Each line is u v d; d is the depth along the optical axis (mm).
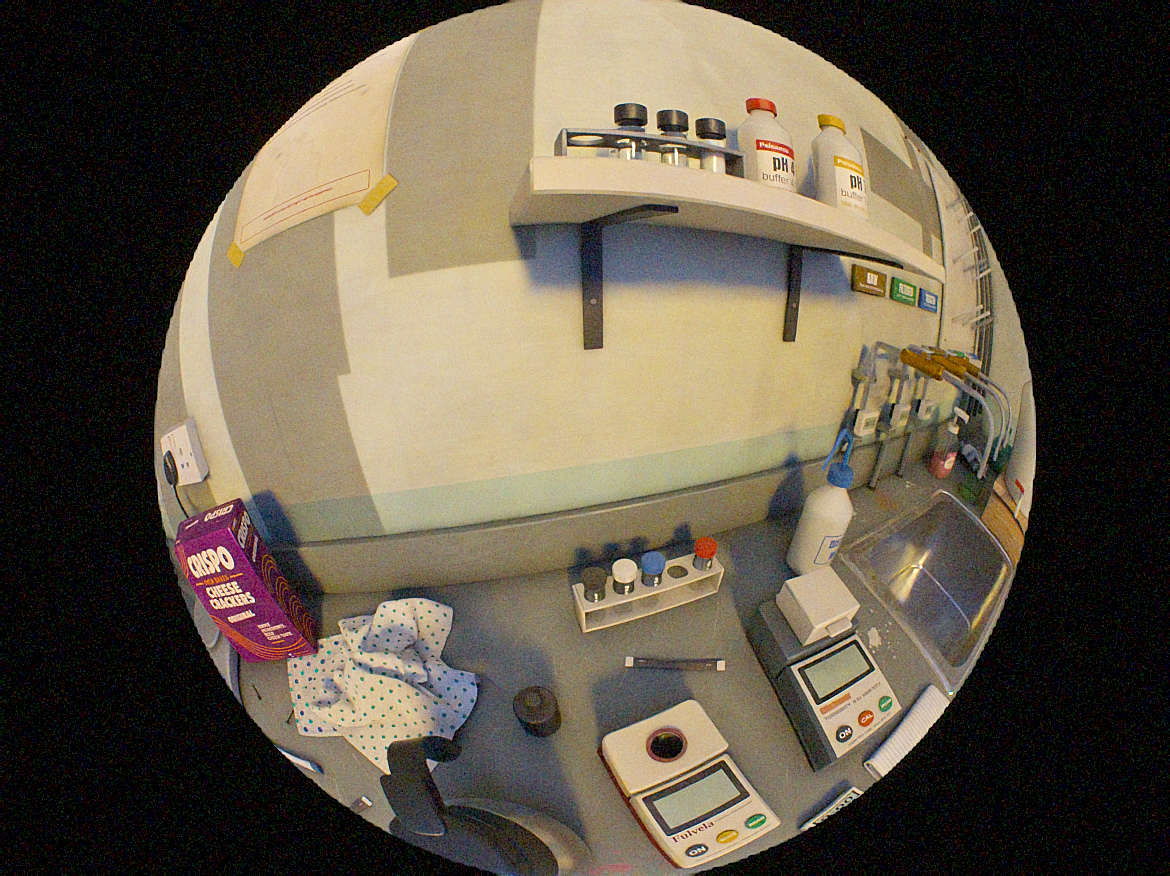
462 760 254
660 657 377
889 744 179
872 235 200
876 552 510
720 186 166
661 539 530
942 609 495
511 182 299
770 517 586
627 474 484
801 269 409
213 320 239
